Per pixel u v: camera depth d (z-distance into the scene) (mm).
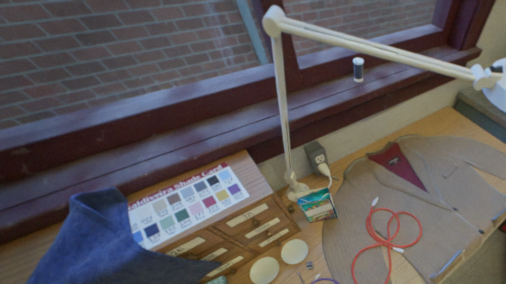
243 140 437
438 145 835
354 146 768
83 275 294
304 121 500
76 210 315
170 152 399
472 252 622
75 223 313
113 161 377
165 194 384
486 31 769
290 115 484
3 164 323
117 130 377
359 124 696
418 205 674
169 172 390
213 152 415
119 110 377
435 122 921
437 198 689
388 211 653
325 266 553
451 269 572
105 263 305
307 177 704
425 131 882
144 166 376
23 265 306
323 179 705
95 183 350
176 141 414
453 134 887
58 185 343
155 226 351
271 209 440
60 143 345
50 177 350
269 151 531
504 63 357
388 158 776
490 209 678
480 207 687
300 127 538
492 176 775
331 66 548
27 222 314
